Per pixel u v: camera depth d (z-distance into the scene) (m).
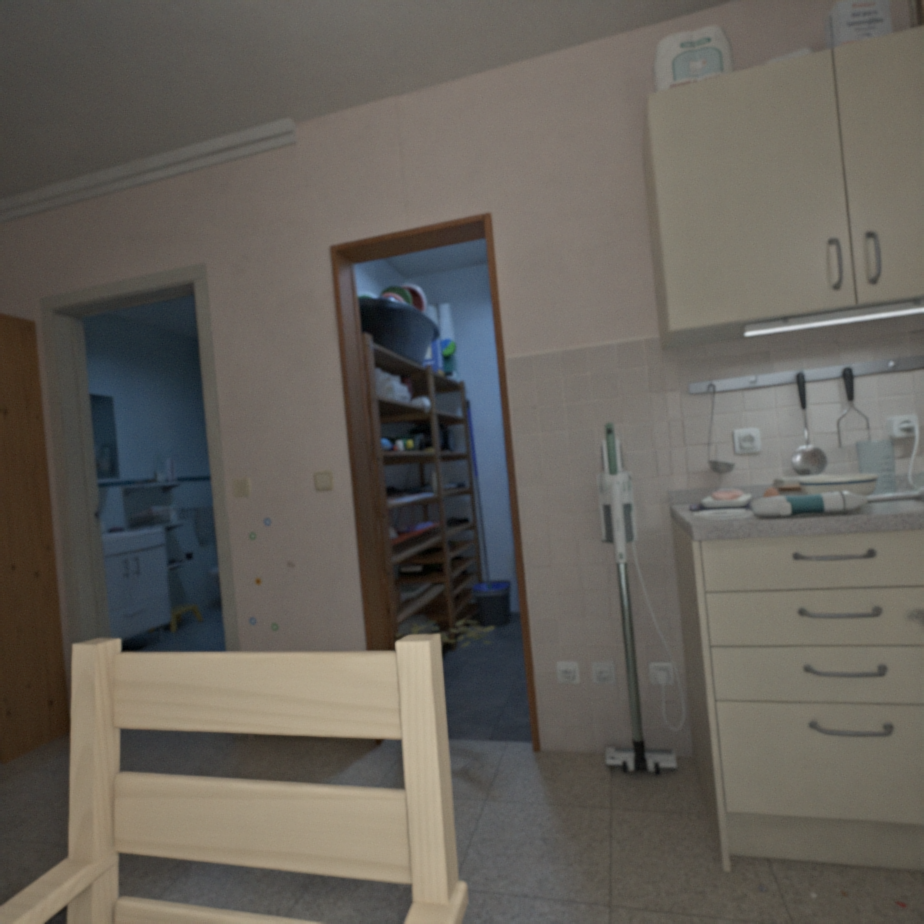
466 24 1.957
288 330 2.437
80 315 2.839
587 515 2.122
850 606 1.393
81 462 2.836
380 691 0.517
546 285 2.152
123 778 0.584
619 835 1.656
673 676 2.045
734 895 1.397
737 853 1.530
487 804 1.867
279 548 2.467
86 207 2.709
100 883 0.567
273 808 0.536
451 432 4.107
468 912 1.421
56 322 2.775
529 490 2.177
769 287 1.652
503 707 2.601
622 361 2.079
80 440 2.842
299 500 2.437
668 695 2.058
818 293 1.619
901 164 1.561
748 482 1.977
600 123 2.090
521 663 3.151
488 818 1.792
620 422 2.085
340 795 0.519
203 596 5.376
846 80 1.592
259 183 2.461
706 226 1.693
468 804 1.876
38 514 2.726
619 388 2.086
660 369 2.045
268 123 2.393
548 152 2.142
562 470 2.143
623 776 1.957
